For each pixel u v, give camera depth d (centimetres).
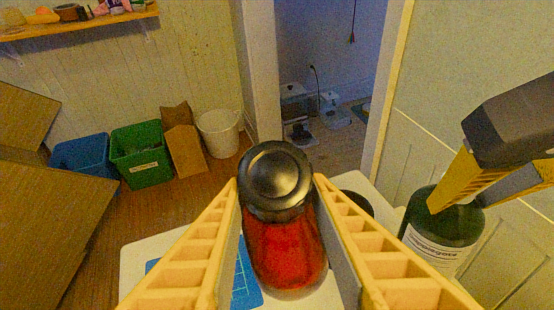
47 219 102.7
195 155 185.2
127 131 191.5
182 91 191.3
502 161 17.1
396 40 50.1
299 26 191.3
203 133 188.0
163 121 183.7
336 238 9.0
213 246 8.6
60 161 179.5
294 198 11.4
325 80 223.6
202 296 6.7
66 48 156.2
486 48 38.3
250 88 168.7
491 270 47.2
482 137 16.9
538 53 33.2
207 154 205.6
